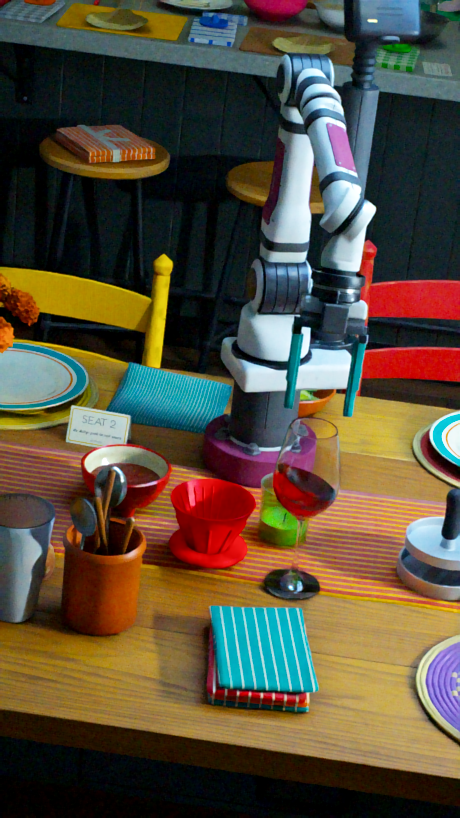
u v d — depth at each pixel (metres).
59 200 4.408
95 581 2.059
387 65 4.124
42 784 2.292
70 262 4.740
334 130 2.190
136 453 2.433
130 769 2.031
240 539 2.298
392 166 4.527
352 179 2.143
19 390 2.683
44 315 4.307
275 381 2.438
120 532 2.128
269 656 2.040
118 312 2.900
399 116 4.469
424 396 4.678
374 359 3.094
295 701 1.979
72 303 2.915
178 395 2.729
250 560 2.296
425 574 2.301
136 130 4.563
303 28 4.426
